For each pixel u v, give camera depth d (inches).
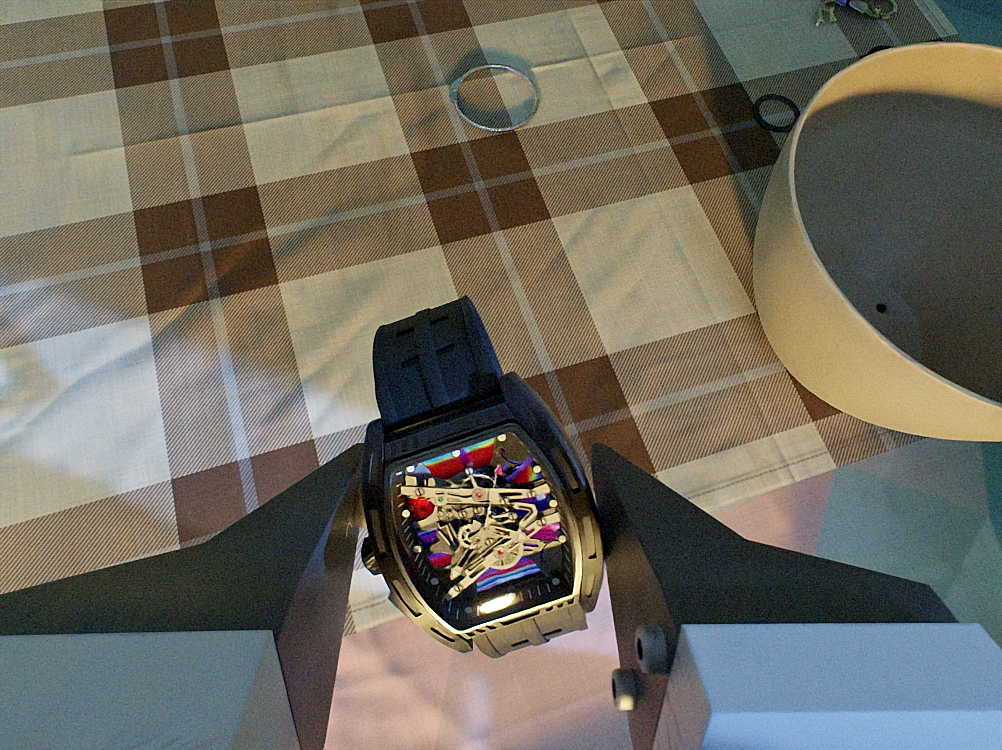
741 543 3.78
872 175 13.40
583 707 11.12
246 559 3.52
